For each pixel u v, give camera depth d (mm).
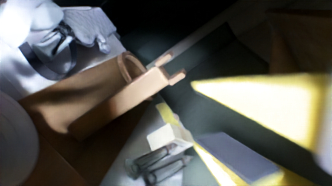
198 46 1740
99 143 415
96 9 722
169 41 1753
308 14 445
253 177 70
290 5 1537
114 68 629
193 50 1756
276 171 72
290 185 68
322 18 389
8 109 168
